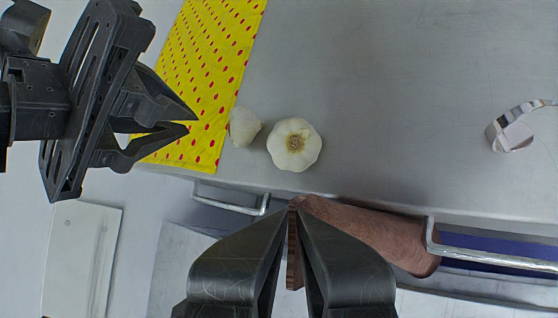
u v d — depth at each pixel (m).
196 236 0.576
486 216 0.156
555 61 0.138
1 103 0.090
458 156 0.176
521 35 0.158
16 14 0.113
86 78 0.117
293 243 0.135
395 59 0.226
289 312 0.394
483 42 0.177
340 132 0.243
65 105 0.121
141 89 0.149
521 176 0.145
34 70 0.115
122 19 0.102
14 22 0.113
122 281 0.662
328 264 0.074
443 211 0.175
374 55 0.241
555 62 0.138
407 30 0.224
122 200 0.661
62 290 0.513
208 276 0.069
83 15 0.115
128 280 0.677
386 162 0.210
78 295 0.545
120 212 0.640
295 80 0.295
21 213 0.455
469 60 0.183
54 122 0.121
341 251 0.083
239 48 0.385
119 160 0.172
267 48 0.344
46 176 0.158
